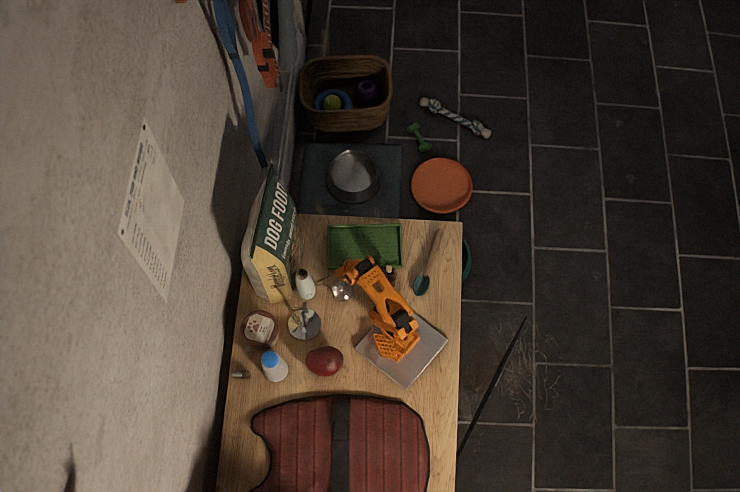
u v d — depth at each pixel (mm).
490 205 2712
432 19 3050
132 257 1219
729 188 2713
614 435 2378
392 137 2835
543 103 2876
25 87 818
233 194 1949
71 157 960
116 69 1093
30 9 809
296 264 1915
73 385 997
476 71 2941
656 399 2416
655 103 2867
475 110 2870
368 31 3033
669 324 2516
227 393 1852
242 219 2079
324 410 1810
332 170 2768
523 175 2756
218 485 1763
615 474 2327
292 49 2184
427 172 2763
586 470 2336
